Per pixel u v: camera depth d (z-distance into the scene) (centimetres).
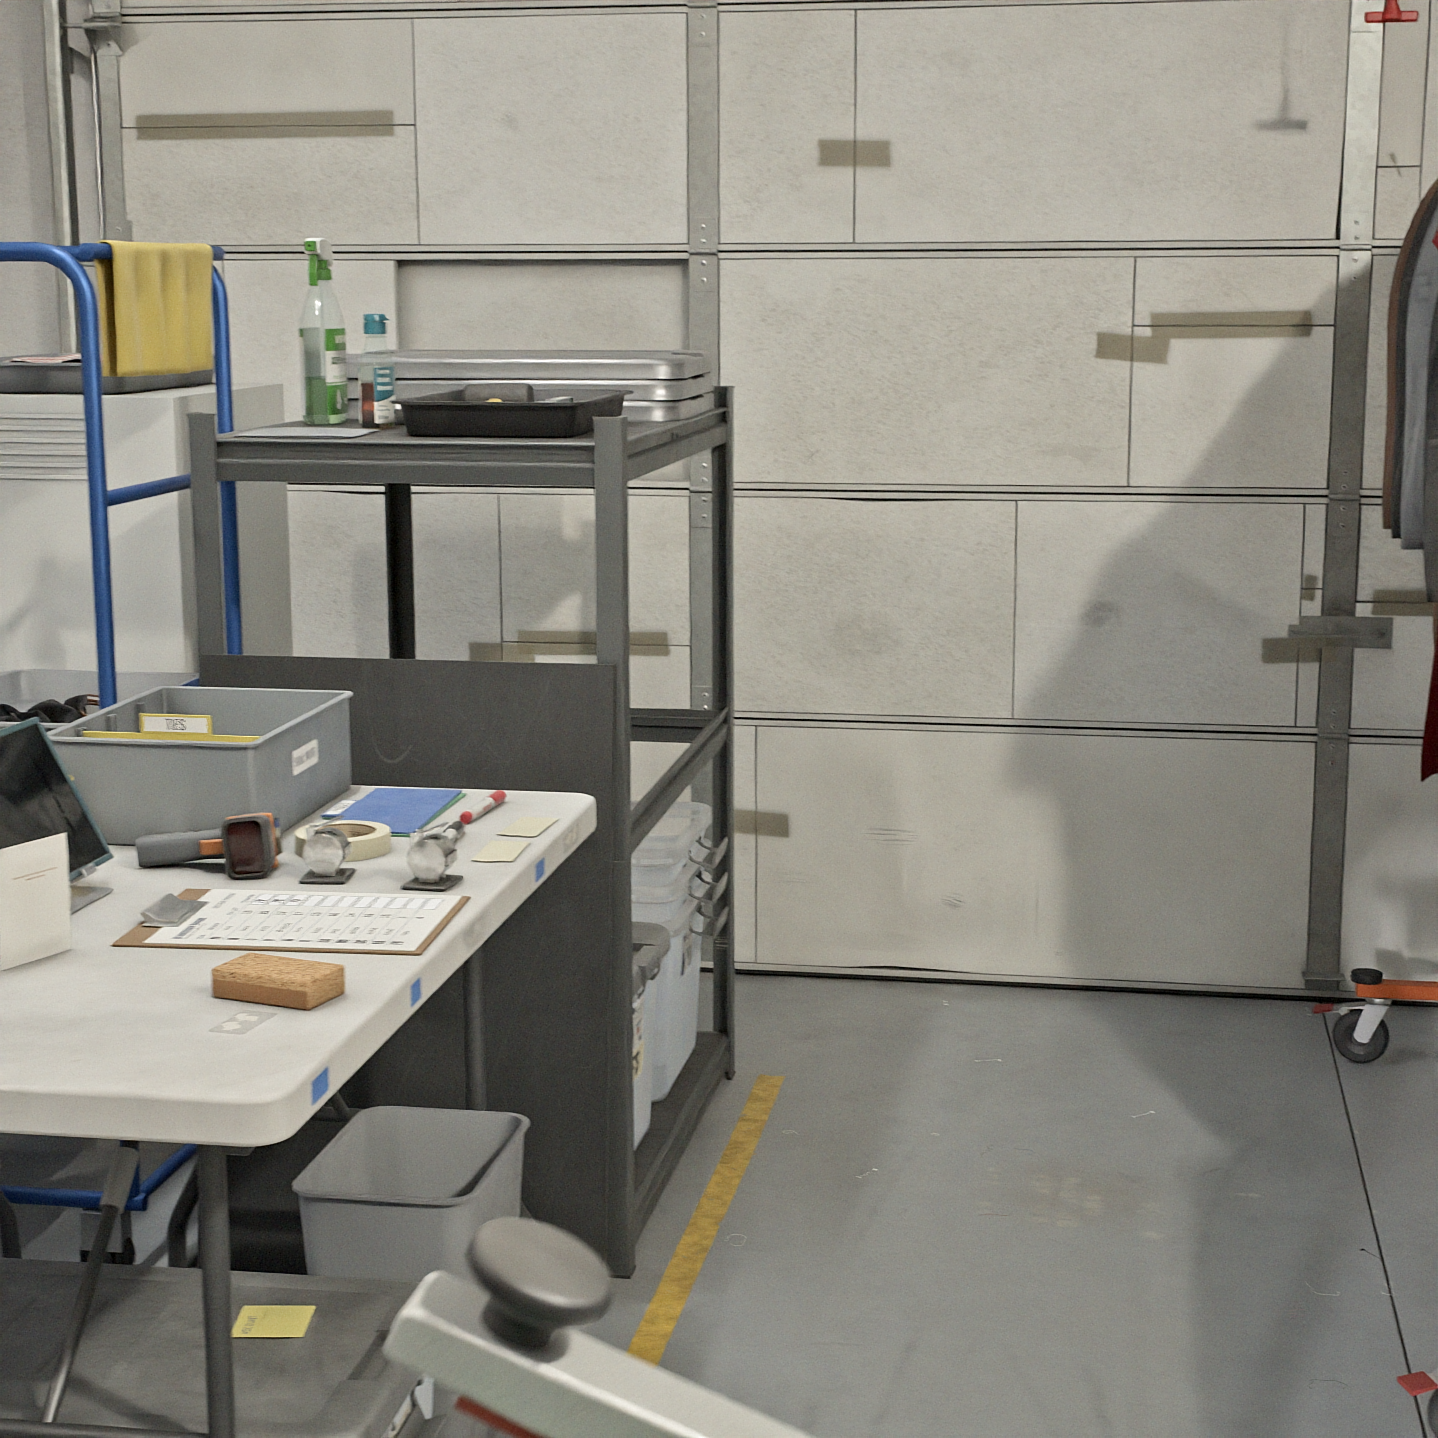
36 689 381.1
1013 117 457.0
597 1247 335.6
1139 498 465.5
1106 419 463.7
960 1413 306.8
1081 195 457.4
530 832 295.9
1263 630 466.1
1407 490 375.5
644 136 469.2
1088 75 453.3
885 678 480.5
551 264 480.8
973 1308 337.6
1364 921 472.8
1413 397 373.9
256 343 489.9
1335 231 454.5
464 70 472.9
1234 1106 418.7
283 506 429.3
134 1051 214.1
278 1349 249.8
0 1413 236.3
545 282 481.6
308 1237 280.5
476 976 307.7
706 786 490.7
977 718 478.9
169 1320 256.9
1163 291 458.0
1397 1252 356.8
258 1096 202.4
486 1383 77.7
